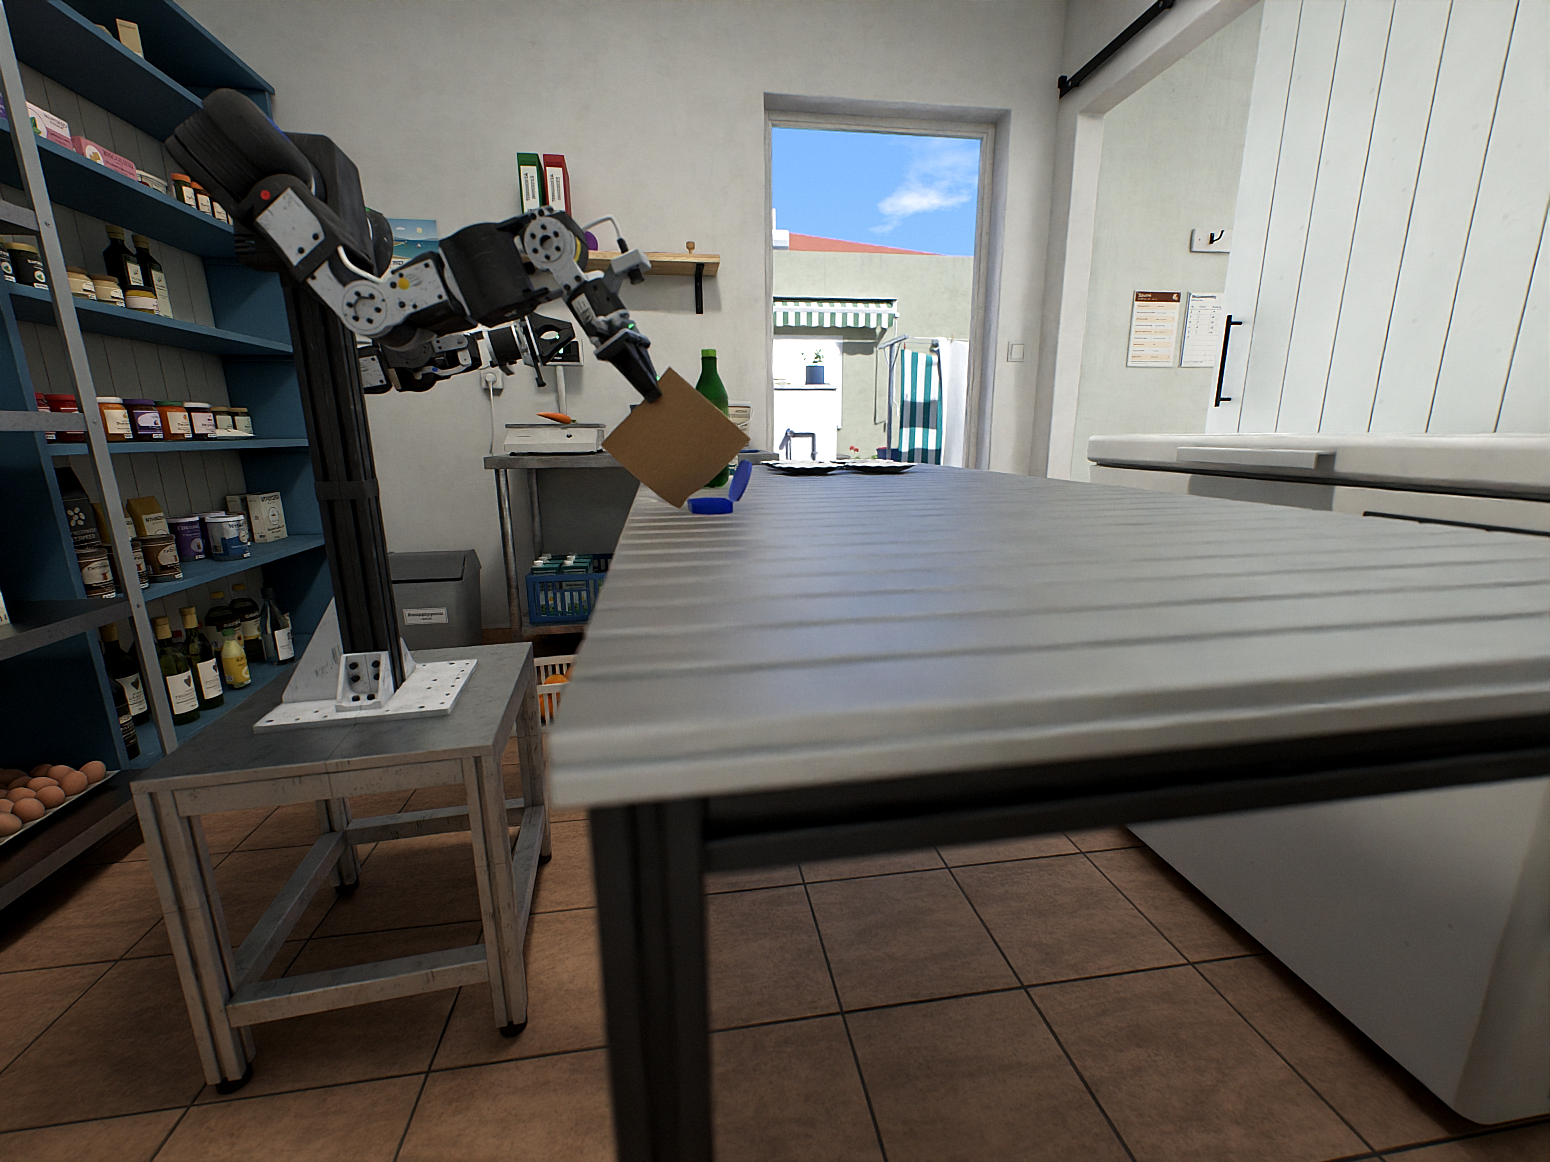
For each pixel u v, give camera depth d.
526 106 2.370
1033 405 2.911
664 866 0.238
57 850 1.197
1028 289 2.792
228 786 0.806
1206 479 1.151
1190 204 2.815
